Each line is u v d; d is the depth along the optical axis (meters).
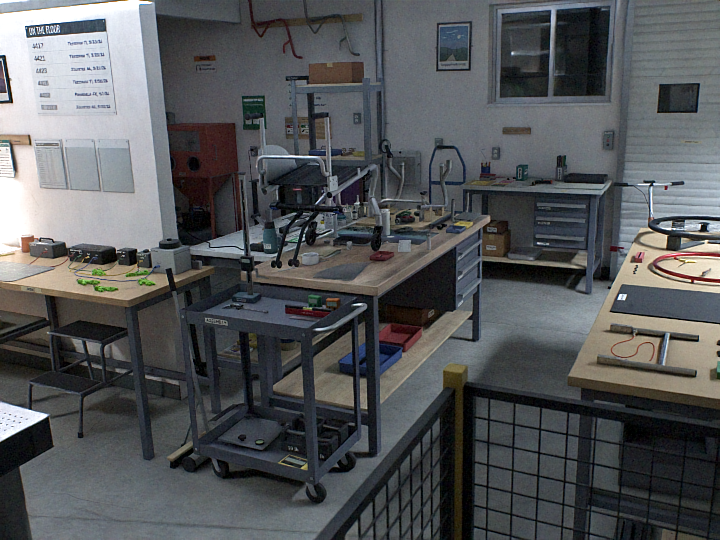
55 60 3.916
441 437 1.332
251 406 3.630
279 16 7.228
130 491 3.223
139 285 3.450
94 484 3.289
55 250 4.059
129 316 3.292
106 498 3.173
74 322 4.124
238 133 7.815
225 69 7.682
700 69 5.631
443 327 4.573
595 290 6.025
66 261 3.985
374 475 1.059
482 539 2.810
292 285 3.367
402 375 3.845
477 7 6.318
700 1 5.528
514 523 2.905
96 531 2.937
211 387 3.926
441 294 4.436
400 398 4.084
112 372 4.353
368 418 3.410
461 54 6.479
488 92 6.496
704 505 2.289
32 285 3.510
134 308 3.295
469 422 1.377
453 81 6.584
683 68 5.686
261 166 3.491
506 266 6.799
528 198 6.541
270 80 7.463
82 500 3.163
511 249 6.602
